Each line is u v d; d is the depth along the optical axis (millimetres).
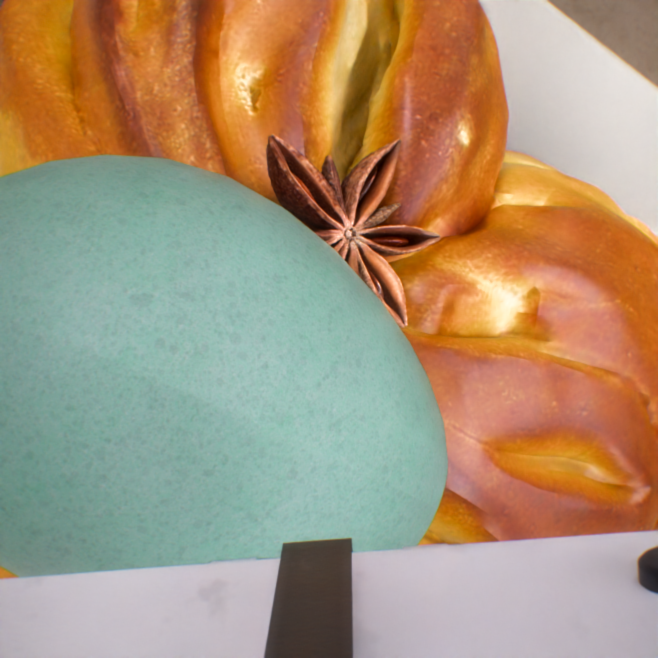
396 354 227
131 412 204
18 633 127
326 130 285
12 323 206
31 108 281
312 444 213
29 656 123
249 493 211
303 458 213
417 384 230
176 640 124
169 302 206
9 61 287
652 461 298
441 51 292
